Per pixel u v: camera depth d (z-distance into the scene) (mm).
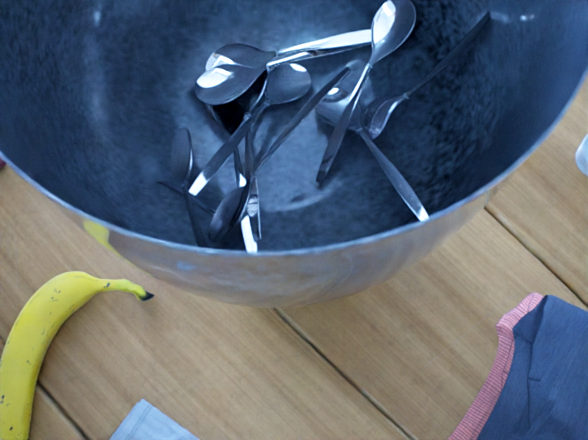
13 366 572
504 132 417
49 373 602
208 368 603
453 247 629
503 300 616
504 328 605
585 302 618
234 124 527
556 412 560
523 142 360
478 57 464
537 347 590
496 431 575
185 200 464
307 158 531
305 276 298
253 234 484
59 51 445
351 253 270
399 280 622
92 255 630
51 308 589
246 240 484
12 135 347
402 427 590
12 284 623
